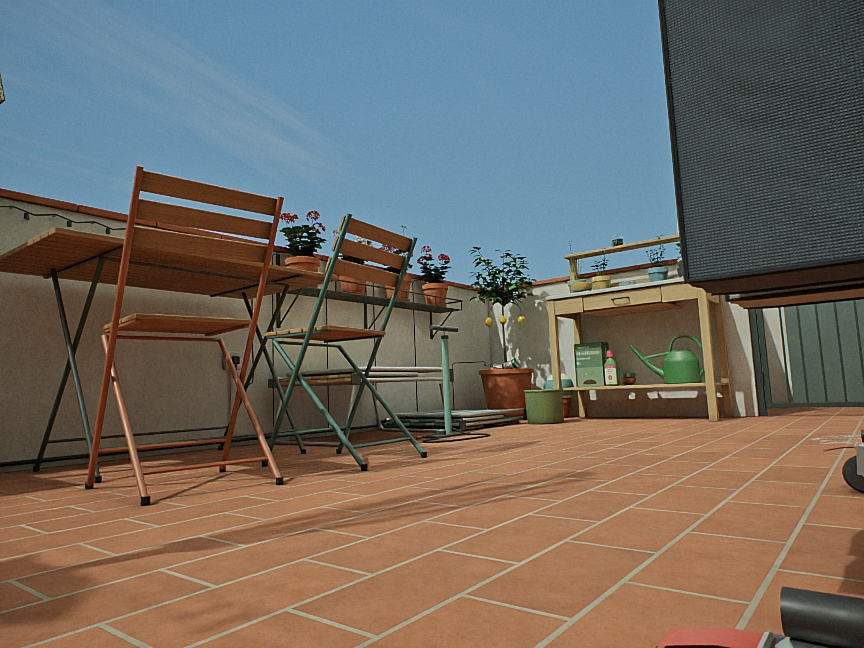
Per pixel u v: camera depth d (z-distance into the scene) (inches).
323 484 60.77
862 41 17.47
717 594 25.44
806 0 18.37
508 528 38.79
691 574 28.19
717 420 129.25
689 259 20.12
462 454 83.60
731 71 19.47
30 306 87.88
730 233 19.35
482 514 43.40
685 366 138.71
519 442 98.27
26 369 86.65
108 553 36.31
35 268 82.27
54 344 89.91
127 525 44.32
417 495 52.30
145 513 48.79
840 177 17.60
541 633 22.14
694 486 51.45
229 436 72.83
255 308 69.07
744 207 19.12
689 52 20.45
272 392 120.65
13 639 23.49
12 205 87.37
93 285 74.61
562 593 26.30
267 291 107.35
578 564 30.45
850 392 169.60
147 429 99.75
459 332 175.91
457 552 33.56
